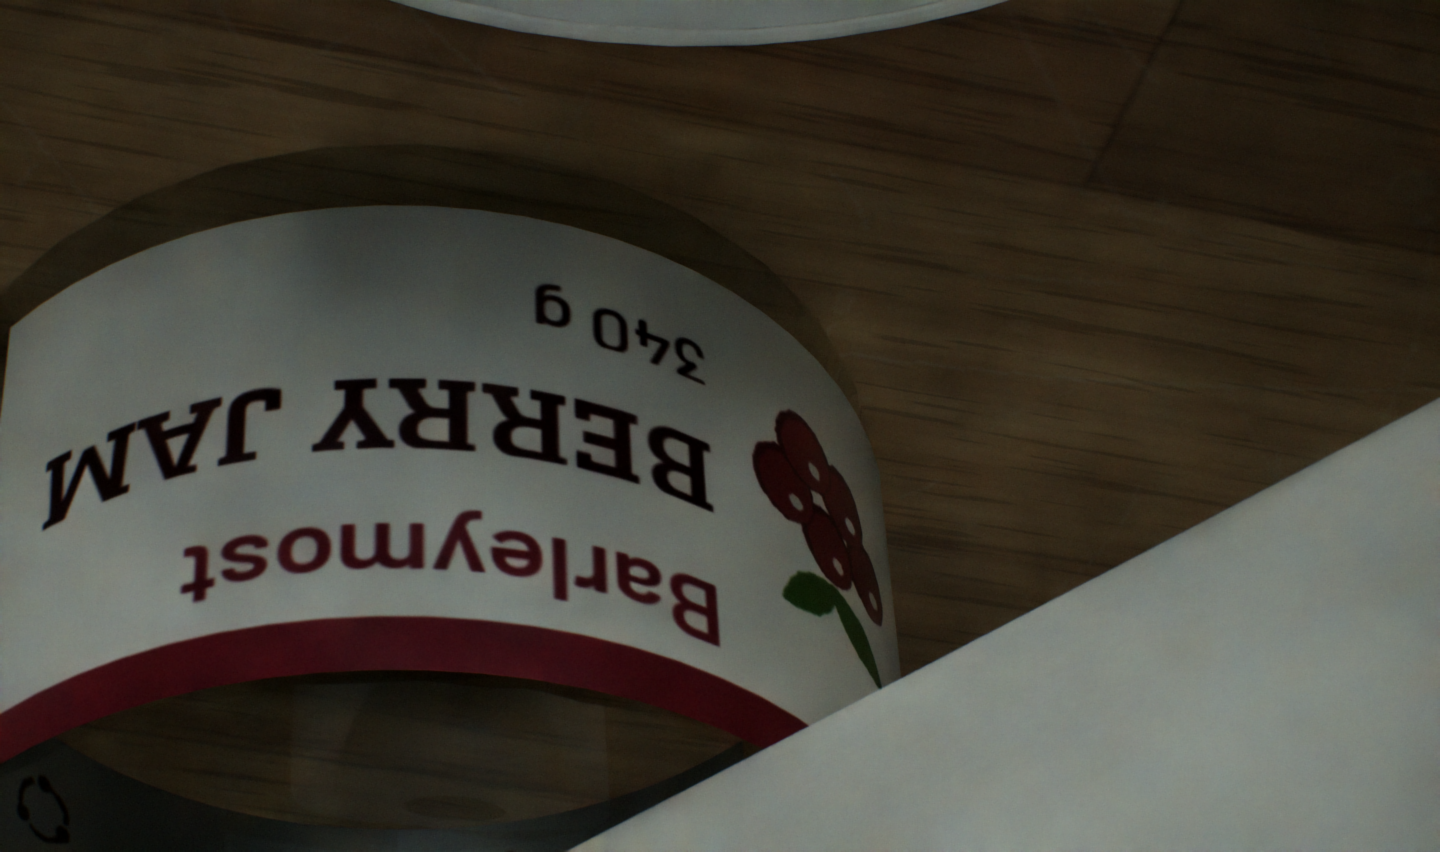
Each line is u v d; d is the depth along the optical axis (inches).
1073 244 10.60
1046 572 11.72
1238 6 9.93
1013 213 10.49
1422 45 10.07
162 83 9.95
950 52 10.01
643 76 10.02
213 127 10.08
